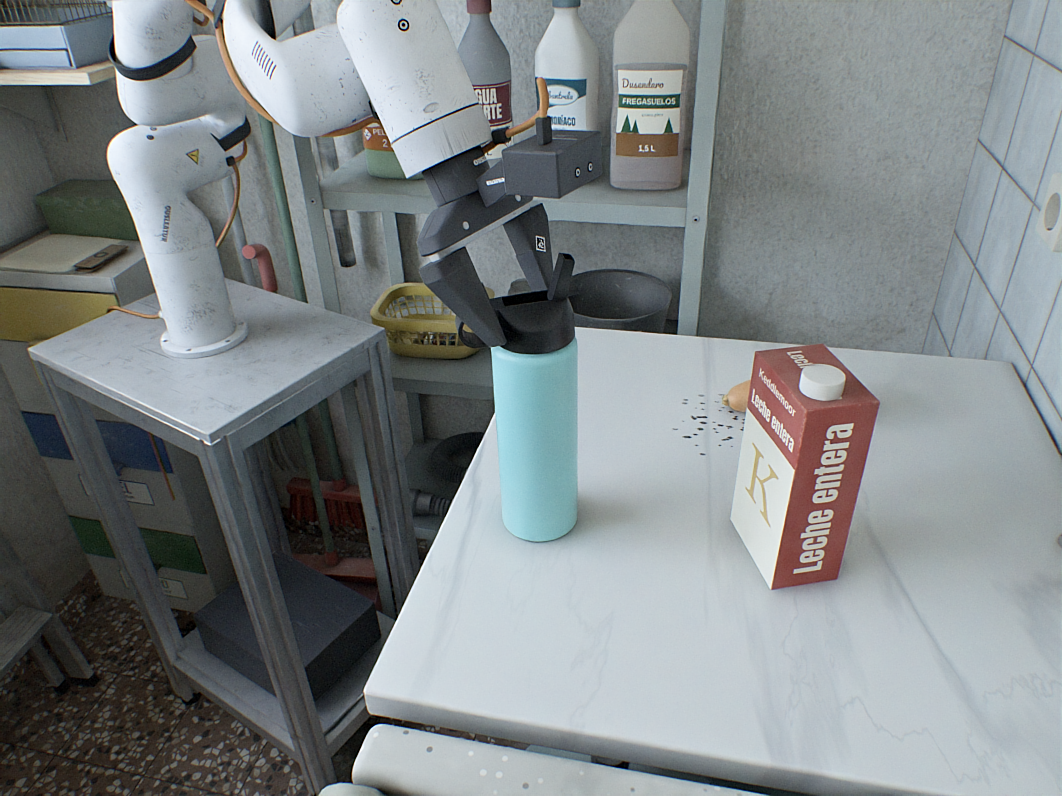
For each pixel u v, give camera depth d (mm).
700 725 583
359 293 1643
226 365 1130
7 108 1533
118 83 953
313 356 1144
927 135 1246
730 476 824
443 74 577
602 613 675
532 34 1297
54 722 1615
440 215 597
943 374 977
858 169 1297
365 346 1186
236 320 1226
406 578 1456
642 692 608
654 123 1101
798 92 1255
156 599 1489
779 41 1222
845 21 1187
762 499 689
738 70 1257
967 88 1198
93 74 1189
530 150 547
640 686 613
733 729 579
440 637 659
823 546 672
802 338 1479
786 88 1256
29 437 1667
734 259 1426
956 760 551
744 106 1284
